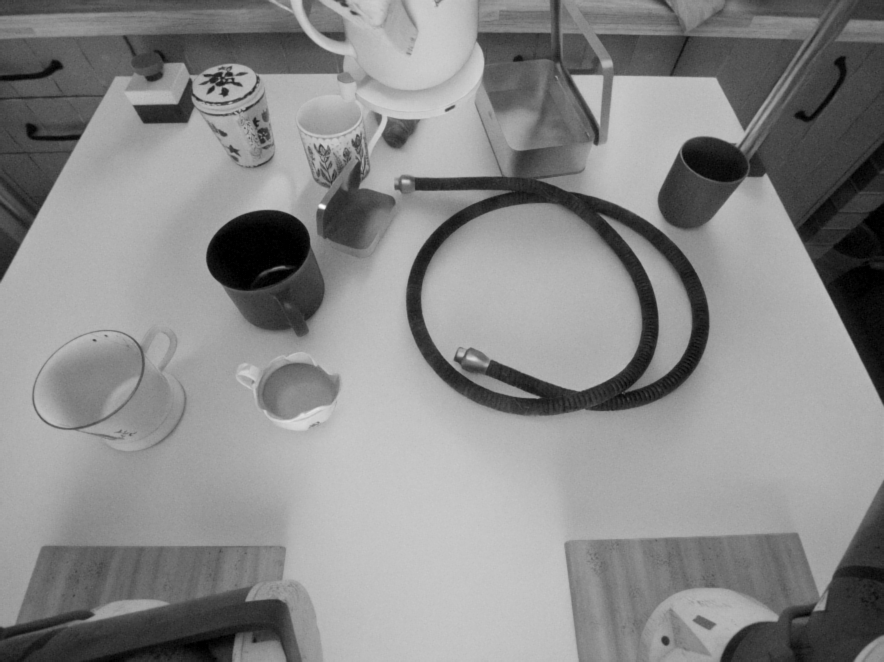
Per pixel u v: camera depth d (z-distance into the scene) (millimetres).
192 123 681
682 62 923
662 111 713
